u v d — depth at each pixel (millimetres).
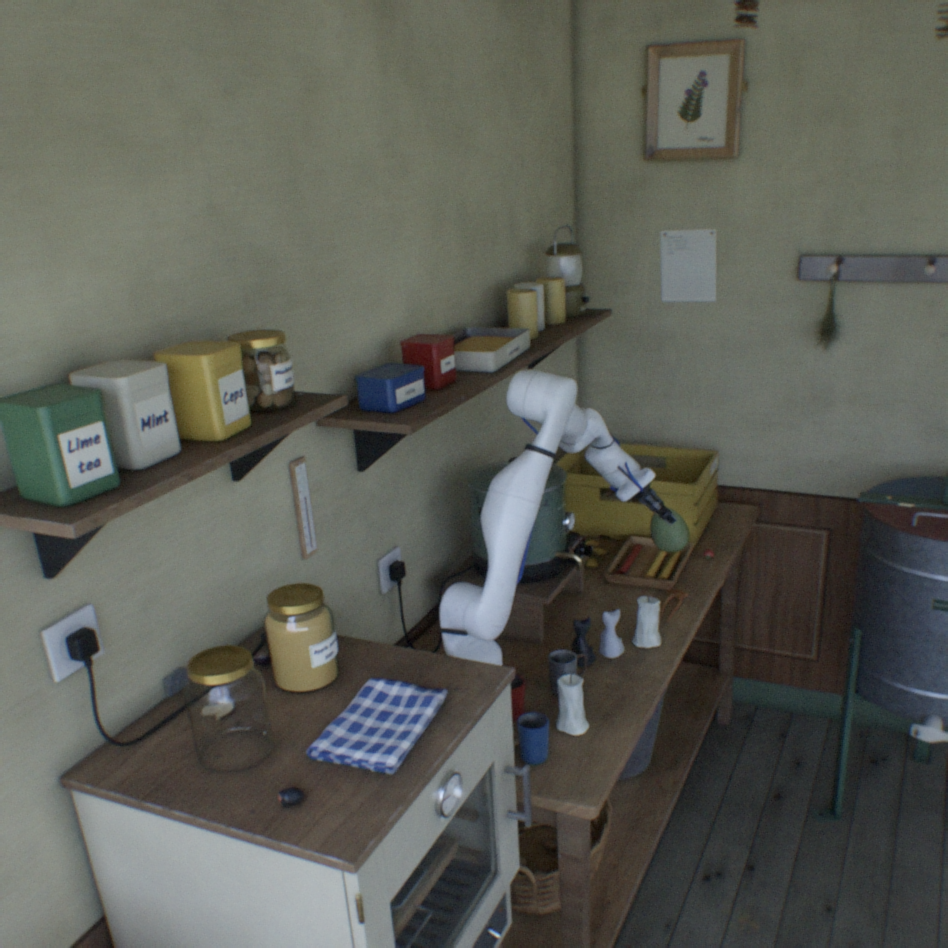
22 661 1252
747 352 2772
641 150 2678
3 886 1269
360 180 1806
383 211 1890
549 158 2592
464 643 1754
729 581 2906
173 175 1382
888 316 2584
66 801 1348
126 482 1199
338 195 1749
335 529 1878
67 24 1193
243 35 1475
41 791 1306
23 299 1185
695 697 2925
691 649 3224
